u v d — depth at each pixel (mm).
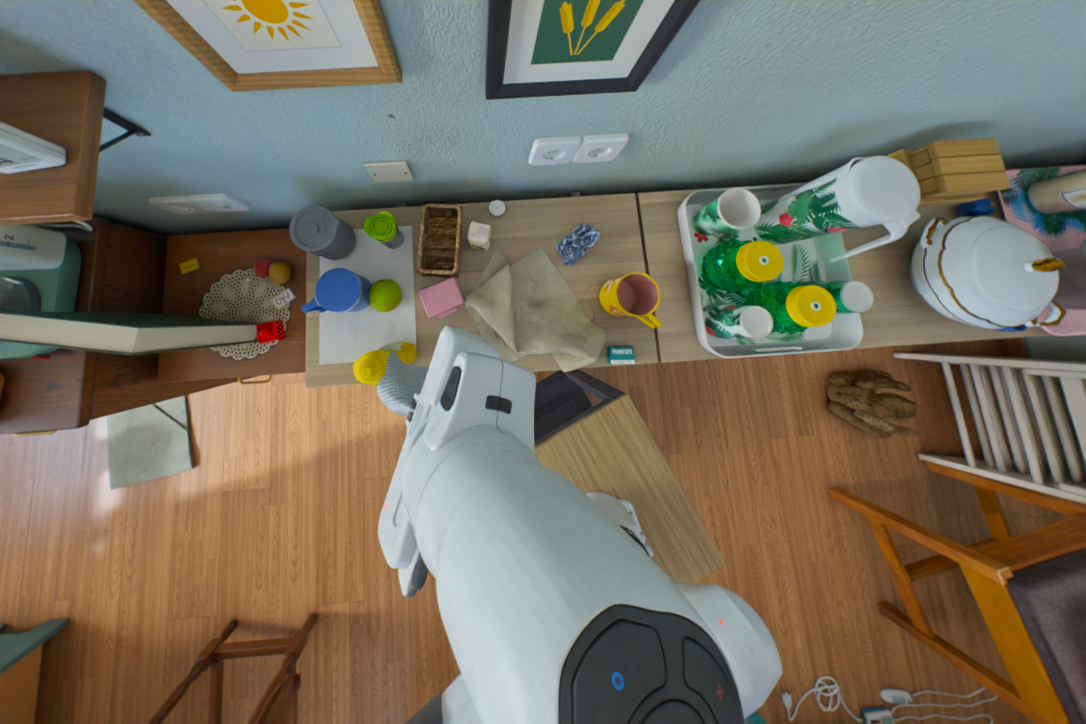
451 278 718
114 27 321
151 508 1381
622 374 1480
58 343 539
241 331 785
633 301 747
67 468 1399
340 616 1331
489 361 250
